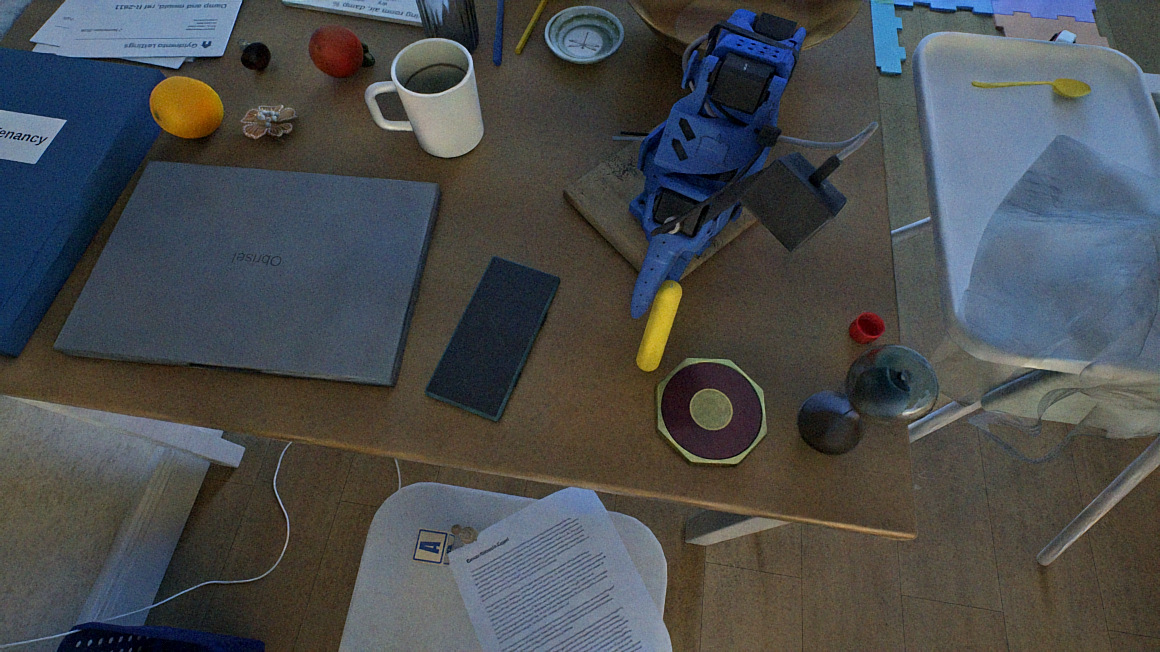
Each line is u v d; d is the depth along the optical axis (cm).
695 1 74.2
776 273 58.0
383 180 60.5
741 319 55.9
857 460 50.2
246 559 115.8
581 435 51.4
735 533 88.4
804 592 112.2
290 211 59.0
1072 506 118.3
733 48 37.6
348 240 57.5
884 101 165.1
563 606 71.3
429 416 52.2
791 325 55.6
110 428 92.7
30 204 57.0
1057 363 51.2
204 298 54.9
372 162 64.5
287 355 52.4
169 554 115.5
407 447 51.1
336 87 69.4
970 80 67.2
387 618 71.0
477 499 76.8
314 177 60.8
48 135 60.7
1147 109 63.7
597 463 50.3
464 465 50.6
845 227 60.2
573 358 54.4
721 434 50.5
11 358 55.1
